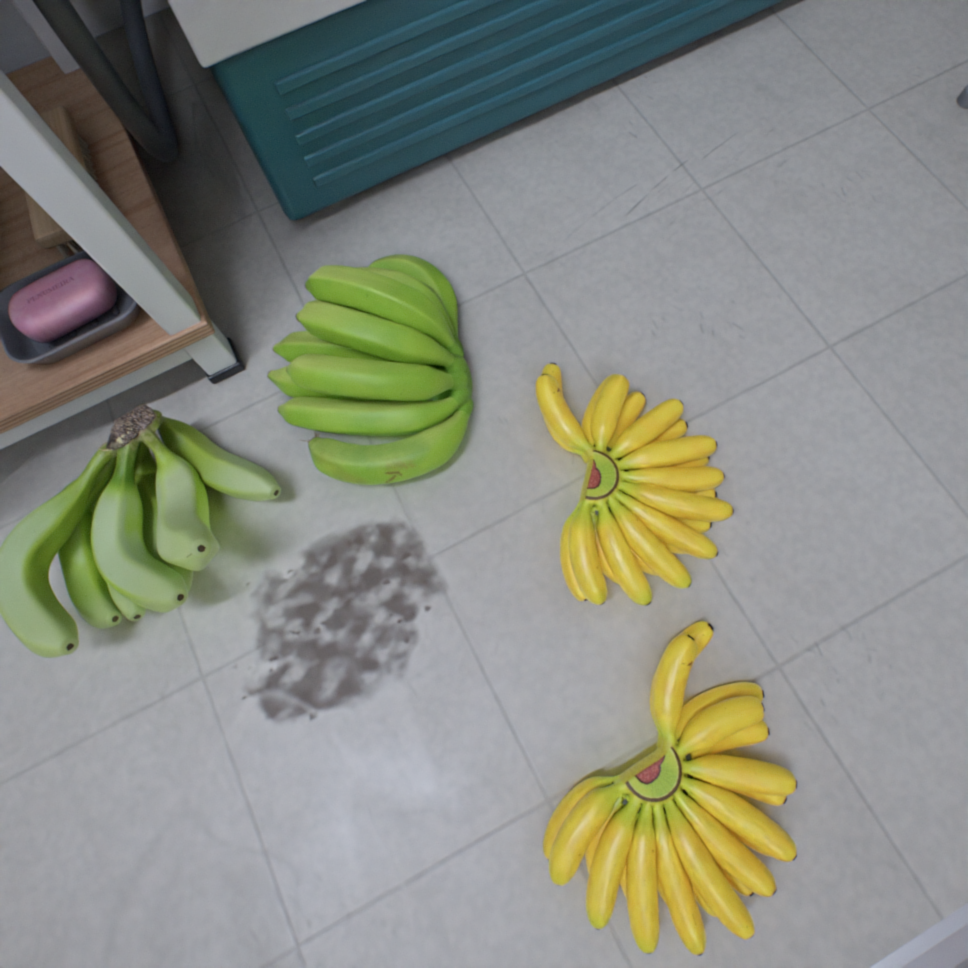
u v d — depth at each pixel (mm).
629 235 644
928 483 547
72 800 503
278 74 509
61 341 529
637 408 560
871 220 635
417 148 642
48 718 524
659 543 501
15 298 506
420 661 523
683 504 499
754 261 627
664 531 504
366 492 572
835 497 548
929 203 638
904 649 506
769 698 500
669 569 495
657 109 695
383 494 570
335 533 561
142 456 553
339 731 509
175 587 473
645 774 449
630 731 497
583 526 502
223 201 686
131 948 468
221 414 604
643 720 499
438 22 532
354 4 483
